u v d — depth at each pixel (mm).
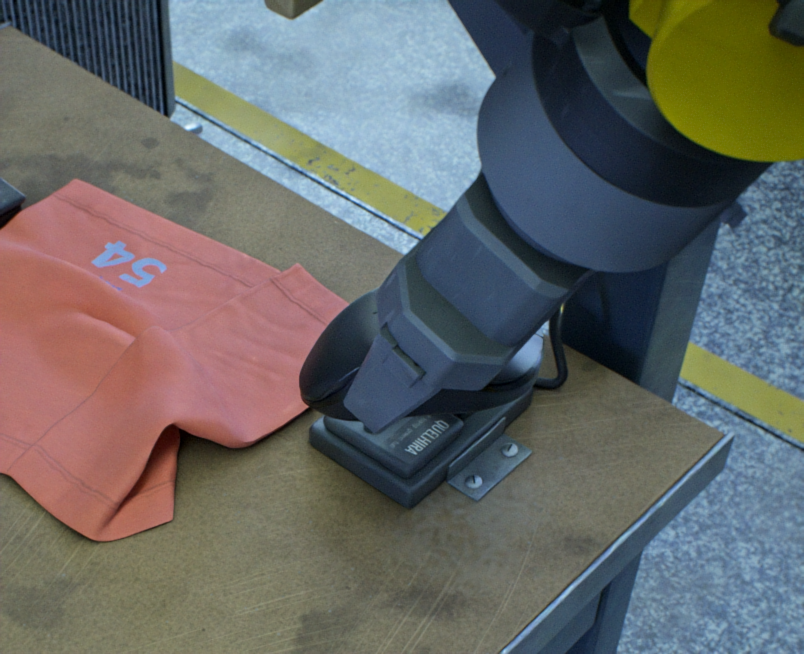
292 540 871
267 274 1006
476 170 2296
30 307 986
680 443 914
